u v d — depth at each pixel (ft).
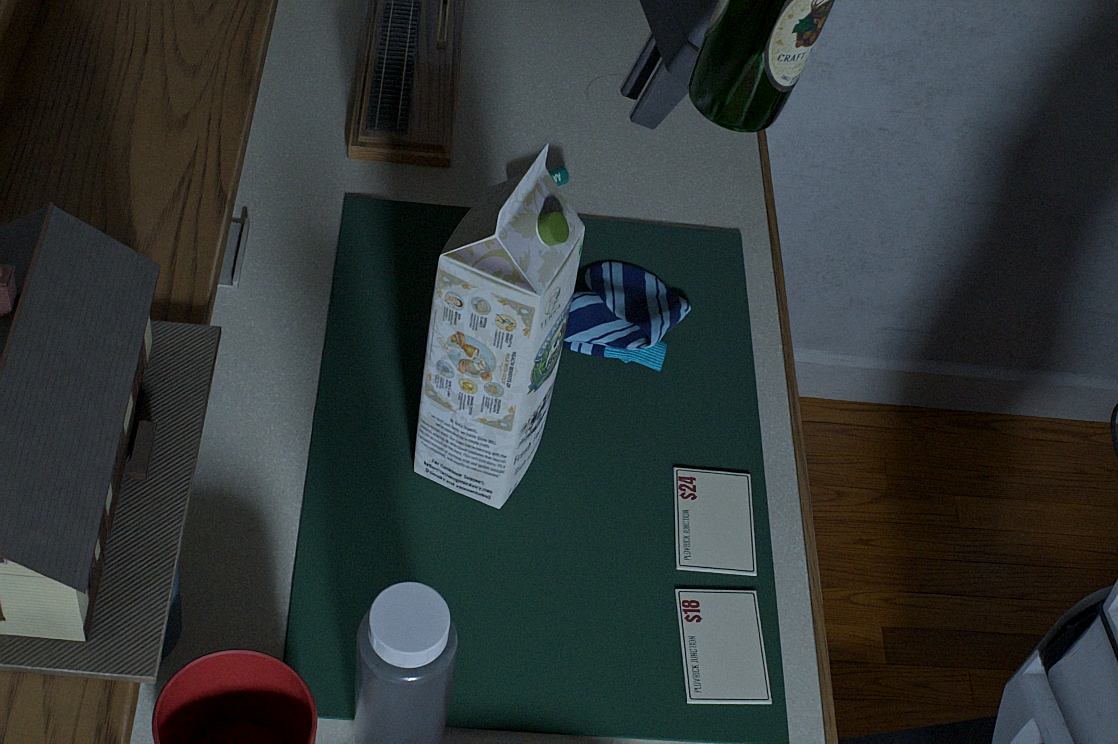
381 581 3.404
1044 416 7.848
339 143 4.305
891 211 6.859
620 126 4.502
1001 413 7.829
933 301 7.283
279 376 3.748
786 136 6.543
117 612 2.223
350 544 3.455
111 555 2.283
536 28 4.750
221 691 3.053
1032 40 6.162
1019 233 6.955
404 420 3.699
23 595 2.100
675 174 4.399
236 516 3.474
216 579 3.363
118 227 2.733
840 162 6.649
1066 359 7.586
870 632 6.880
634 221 4.253
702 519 3.615
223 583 3.359
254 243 4.020
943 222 6.907
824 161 6.645
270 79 4.443
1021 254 7.053
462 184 4.261
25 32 3.001
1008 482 7.542
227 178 2.846
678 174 4.400
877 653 6.813
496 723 3.218
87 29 3.071
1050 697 4.615
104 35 3.065
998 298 7.267
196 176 2.840
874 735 5.909
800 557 3.602
